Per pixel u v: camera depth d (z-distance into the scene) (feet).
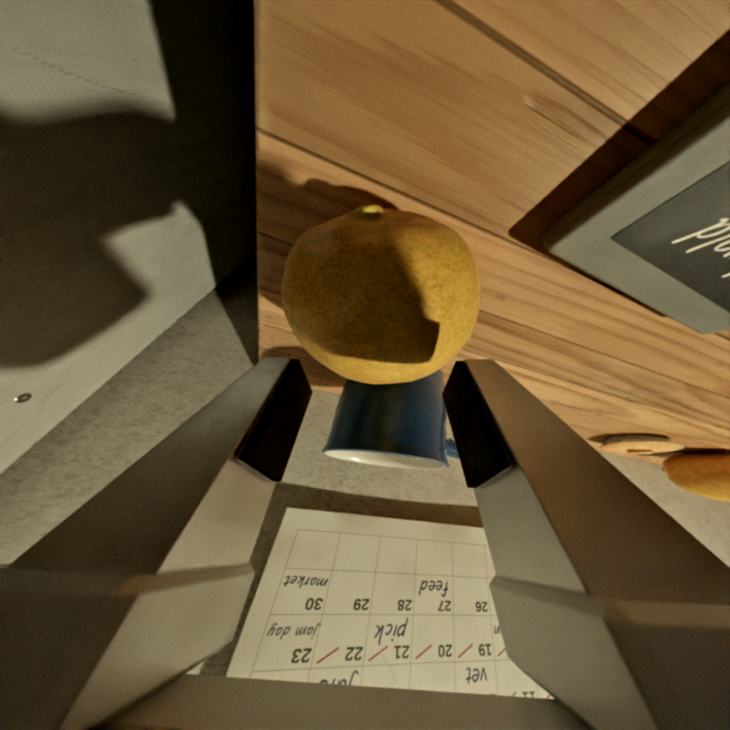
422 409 0.501
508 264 0.352
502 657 0.626
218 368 0.857
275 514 0.667
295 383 0.193
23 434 0.509
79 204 0.424
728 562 1.131
